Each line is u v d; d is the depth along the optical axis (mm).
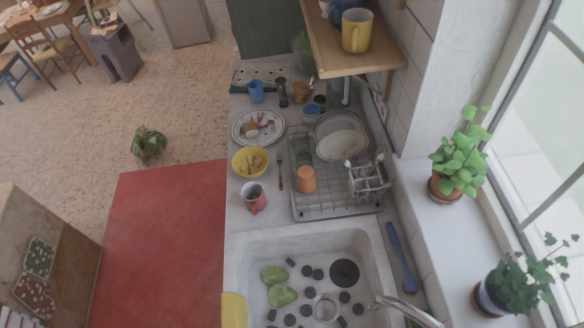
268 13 1565
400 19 791
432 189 861
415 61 744
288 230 1044
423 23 672
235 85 1535
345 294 1054
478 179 694
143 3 4489
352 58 822
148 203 2268
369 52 832
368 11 789
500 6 573
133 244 2075
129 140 2693
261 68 1585
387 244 995
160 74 3253
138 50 3624
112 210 2261
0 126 3088
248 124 1322
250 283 1121
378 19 932
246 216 1109
